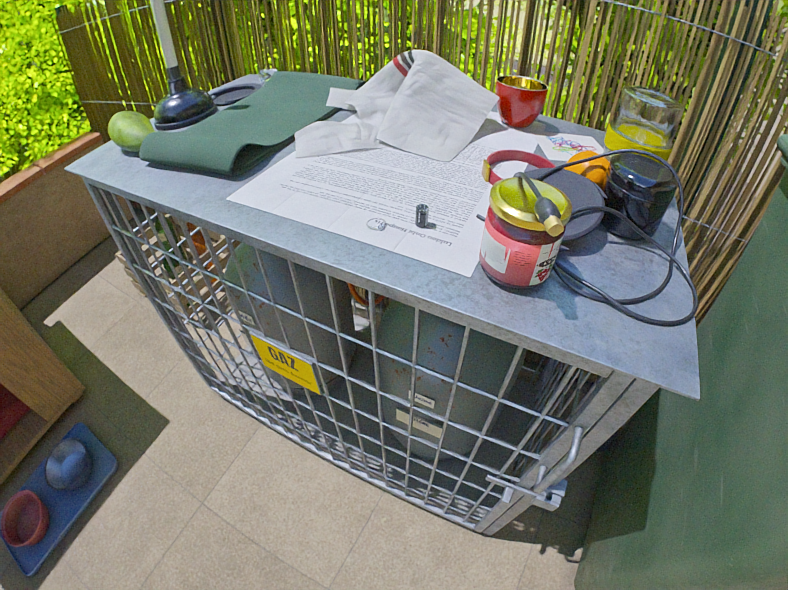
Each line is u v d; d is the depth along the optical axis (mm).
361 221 384
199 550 772
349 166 467
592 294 309
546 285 323
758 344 383
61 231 1420
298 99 634
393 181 440
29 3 1123
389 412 833
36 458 873
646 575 434
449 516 805
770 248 401
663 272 337
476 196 419
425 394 656
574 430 354
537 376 1150
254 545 797
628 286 323
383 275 331
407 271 334
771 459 284
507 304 308
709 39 627
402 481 898
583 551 739
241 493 888
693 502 405
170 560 744
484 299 311
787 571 206
